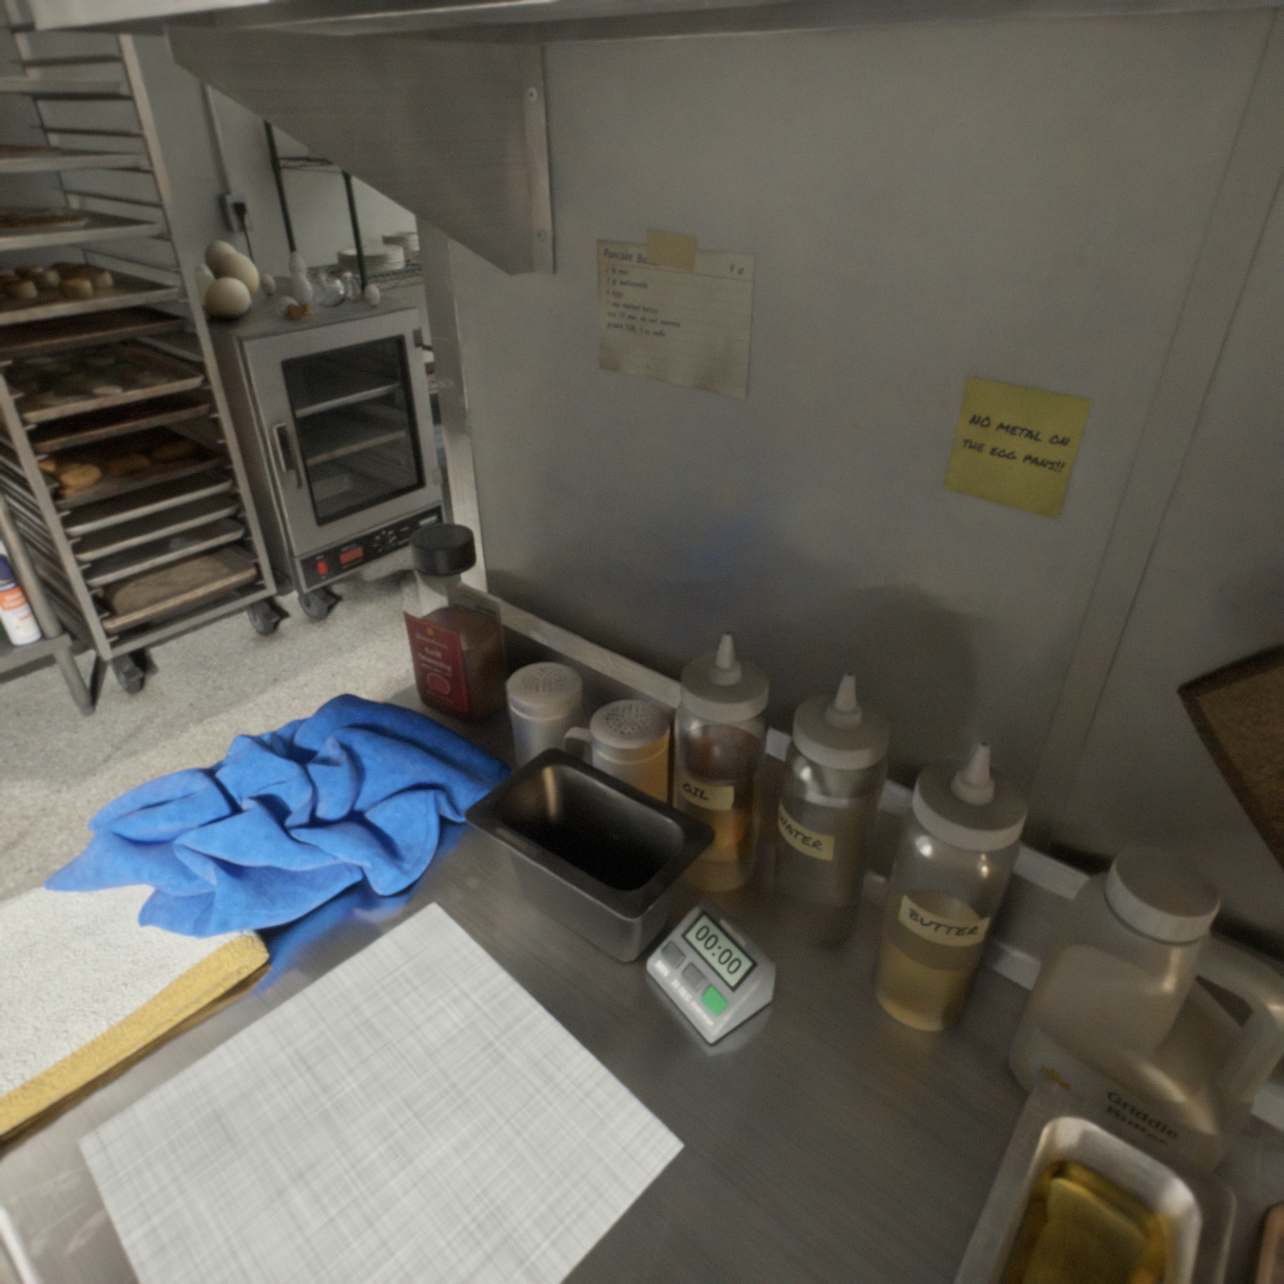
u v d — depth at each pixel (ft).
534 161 2.279
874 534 2.092
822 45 1.710
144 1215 1.693
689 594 2.587
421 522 9.827
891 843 2.290
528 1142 1.811
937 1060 1.971
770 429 2.160
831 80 1.726
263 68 1.728
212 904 2.207
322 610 9.276
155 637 8.145
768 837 2.549
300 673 8.593
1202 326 1.494
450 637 2.833
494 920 2.308
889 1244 1.654
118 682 8.461
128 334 7.143
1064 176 1.539
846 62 1.694
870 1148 1.805
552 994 2.117
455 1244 1.650
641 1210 1.705
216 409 7.900
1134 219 1.499
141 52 8.544
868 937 2.261
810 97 1.766
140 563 7.847
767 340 2.061
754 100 1.843
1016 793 1.781
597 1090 1.906
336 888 2.364
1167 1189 1.578
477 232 2.250
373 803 2.671
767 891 2.392
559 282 2.410
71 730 7.816
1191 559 1.663
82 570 7.898
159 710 8.072
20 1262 1.633
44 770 7.349
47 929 2.224
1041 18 1.461
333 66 1.830
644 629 2.787
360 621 9.451
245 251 9.941
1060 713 1.963
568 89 2.131
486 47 2.090
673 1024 2.048
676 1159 1.787
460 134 2.115
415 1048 1.991
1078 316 1.617
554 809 2.391
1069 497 1.761
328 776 2.536
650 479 2.496
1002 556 1.906
